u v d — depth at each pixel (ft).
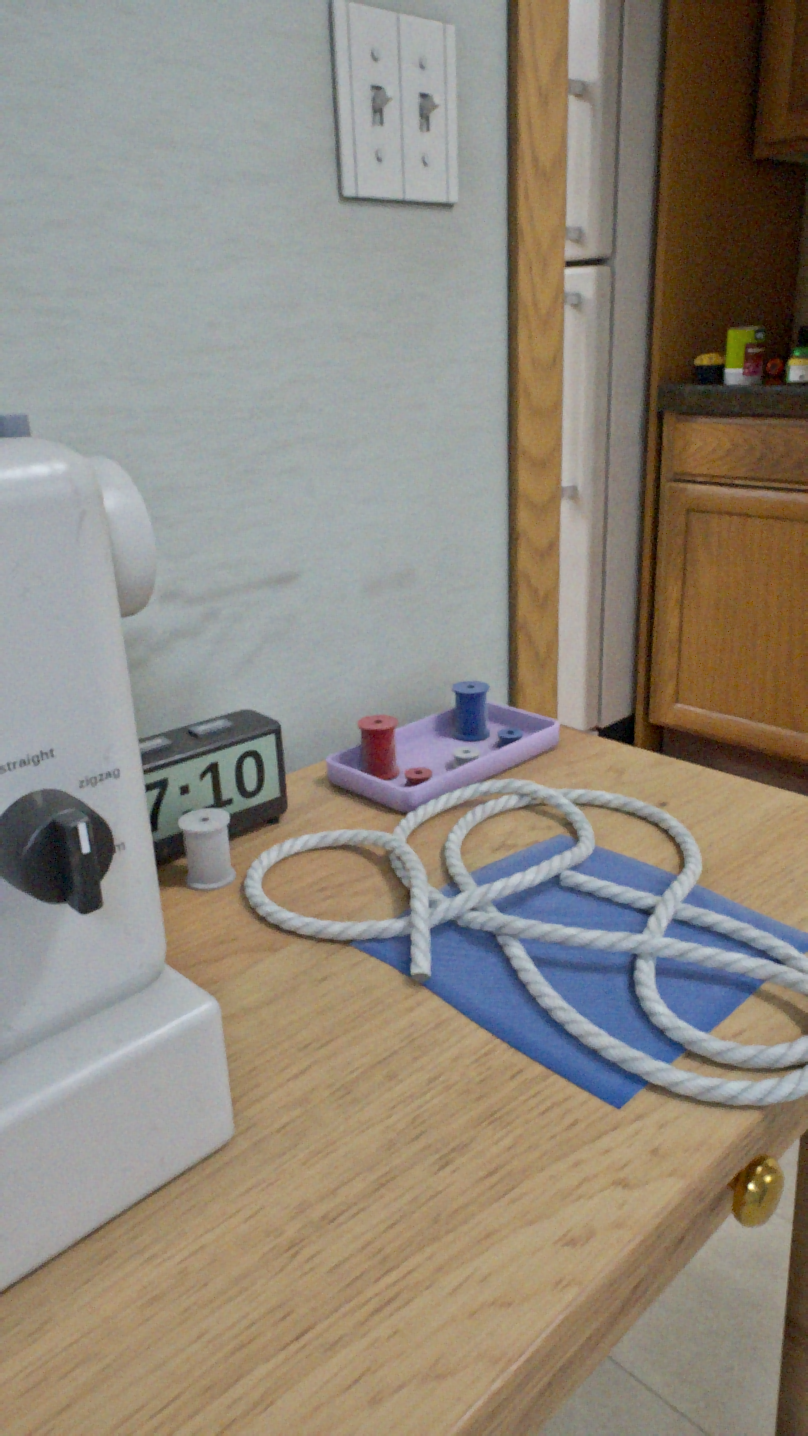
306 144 2.280
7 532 1.078
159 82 2.022
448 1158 1.366
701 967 1.736
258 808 2.247
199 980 1.762
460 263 2.676
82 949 1.258
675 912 1.859
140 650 2.277
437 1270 1.206
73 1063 1.219
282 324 2.341
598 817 2.276
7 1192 1.166
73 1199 1.232
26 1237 1.198
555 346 2.948
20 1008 1.217
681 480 7.717
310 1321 1.152
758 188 7.970
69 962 1.249
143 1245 1.256
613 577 8.131
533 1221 1.266
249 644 2.481
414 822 2.239
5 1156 1.153
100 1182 1.255
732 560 7.553
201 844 2.013
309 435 2.464
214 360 2.242
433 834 2.230
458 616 2.982
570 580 8.023
